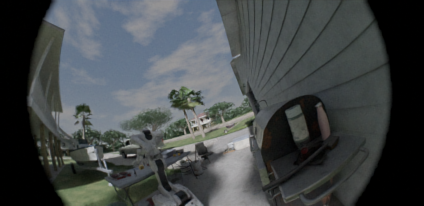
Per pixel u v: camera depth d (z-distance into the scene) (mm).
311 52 466
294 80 845
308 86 641
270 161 451
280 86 1272
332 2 125
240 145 3236
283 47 794
